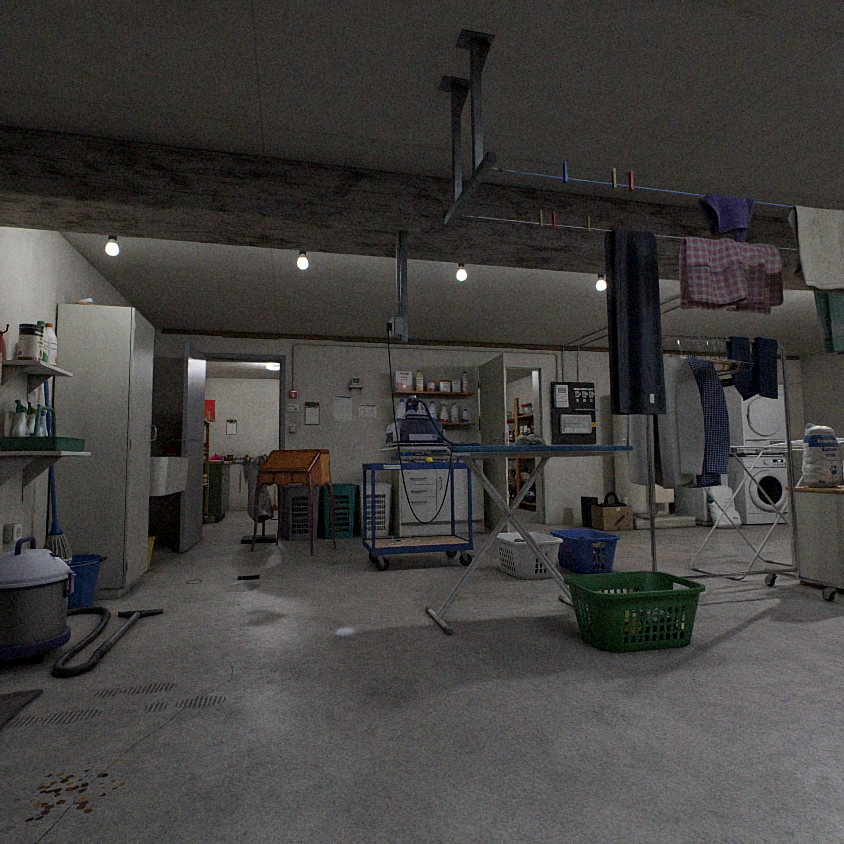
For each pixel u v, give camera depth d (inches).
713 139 98.62
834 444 136.25
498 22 71.59
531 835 47.00
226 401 369.21
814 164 107.53
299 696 75.40
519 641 96.99
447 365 262.45
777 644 93.79
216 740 63.74
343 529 231.69
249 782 55.30
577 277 172.98
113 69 79.25
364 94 85.33
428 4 68.63
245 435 370.38
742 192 118.58
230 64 78.54
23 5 68.02
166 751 61.44
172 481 168.26
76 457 131.25
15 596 86.72
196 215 100.52
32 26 71.30
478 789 53.64
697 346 283.59
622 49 76.60
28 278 119.17
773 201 122.95
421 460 236.76
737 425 261.27
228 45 74.96
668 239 122.90
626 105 88.79
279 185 102.43
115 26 71.47
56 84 82.23
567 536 169.62
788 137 98.29
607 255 90.70
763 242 129.45
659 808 50.40
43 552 92.63
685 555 179.55
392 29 72.54
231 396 370.26
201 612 118.38
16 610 86.67
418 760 58.96
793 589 132.17
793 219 83.43
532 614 113.71
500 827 48.07
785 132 96.76
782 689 75.72
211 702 73.86
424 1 68.17
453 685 78.44
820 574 131.11
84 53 76.09
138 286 176.42
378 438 251.33
